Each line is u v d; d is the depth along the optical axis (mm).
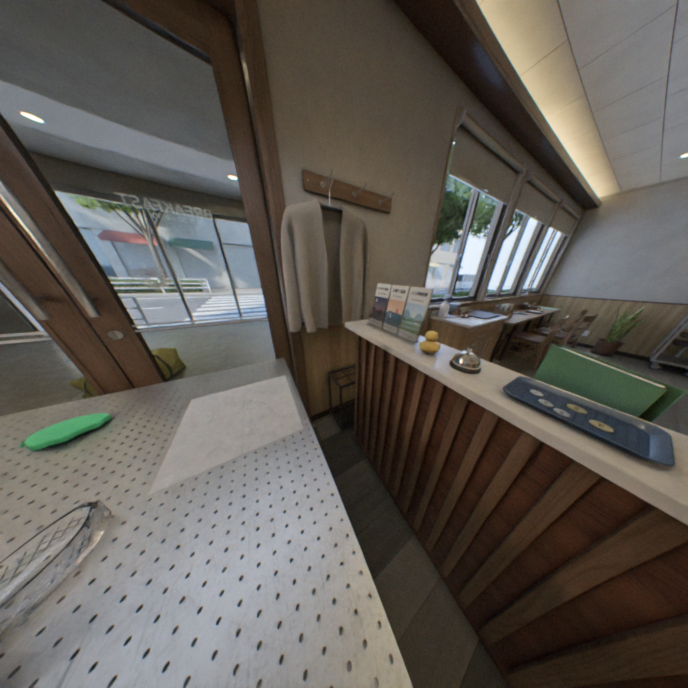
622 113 1532
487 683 598
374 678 229
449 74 1064
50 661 240
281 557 308
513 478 423
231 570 295
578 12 985
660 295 2740
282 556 309
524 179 1855
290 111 766
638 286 2863
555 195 2268
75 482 412
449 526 665
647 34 1086
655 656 310
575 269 3331
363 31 803
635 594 319
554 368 572
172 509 366
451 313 1918
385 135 997
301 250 848
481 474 508
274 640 244
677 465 265
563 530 378
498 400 380
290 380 795
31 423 559
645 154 2021
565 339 2603
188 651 239
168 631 251
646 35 1090
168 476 421
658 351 2581
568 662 417
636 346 2979
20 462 454
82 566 303
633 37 1092
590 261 3179
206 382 765
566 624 415
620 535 305
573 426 316
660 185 2610
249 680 224
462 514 599
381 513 962
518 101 1243
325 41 752
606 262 3051
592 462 275
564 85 1304
